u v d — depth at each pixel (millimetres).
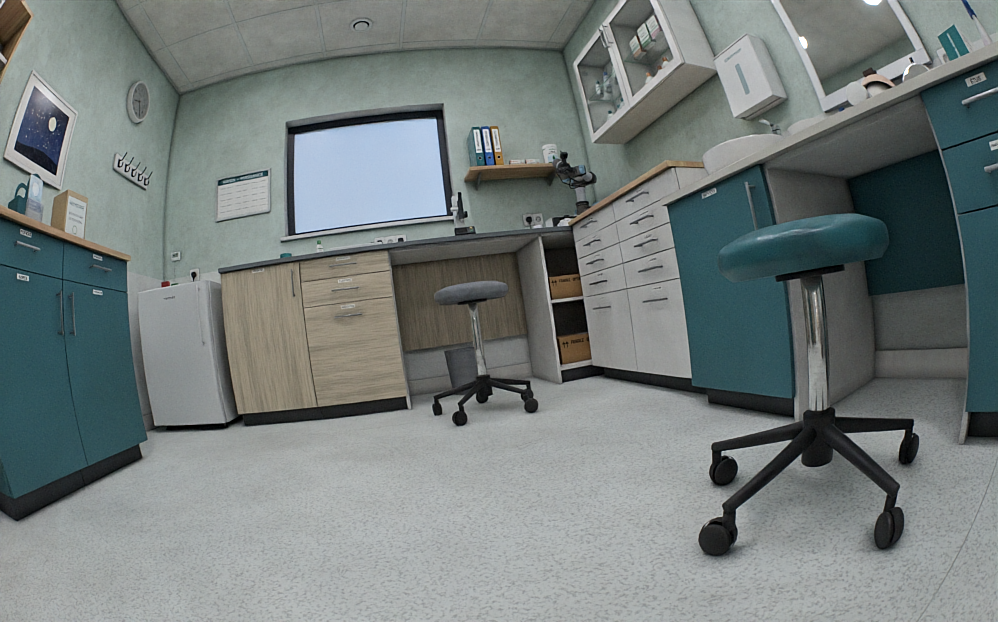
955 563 162
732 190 1153
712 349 1349
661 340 1794
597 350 2437
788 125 1399
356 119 3008
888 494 364
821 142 800
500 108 3153
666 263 1693
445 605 536
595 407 1789
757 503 656
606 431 1404
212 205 2611
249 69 2651
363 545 756
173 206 2525
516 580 596
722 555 529
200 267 2565
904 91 472
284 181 2775
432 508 946
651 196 1722
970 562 129
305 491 1087
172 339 1960
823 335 588
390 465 1324
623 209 1963
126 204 1911
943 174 687
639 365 1998
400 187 3074
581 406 1854
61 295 824
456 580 613
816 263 489
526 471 1141
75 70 1001
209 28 1966
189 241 2551
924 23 516
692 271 1414
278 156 2751
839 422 575
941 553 210
